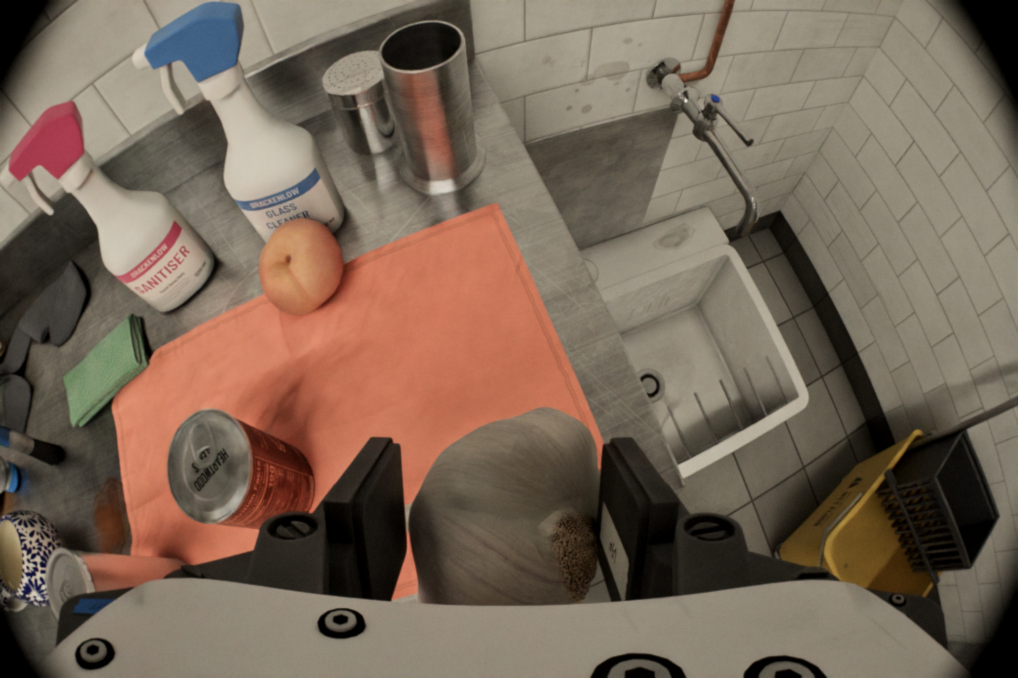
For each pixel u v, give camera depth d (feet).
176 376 1.427
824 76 2.737
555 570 0.348
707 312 4.422
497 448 0.376
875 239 3.447
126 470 1.320
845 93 3.002
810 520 3.572
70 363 1.463
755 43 2.296
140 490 1.299
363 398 1.388
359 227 1.579
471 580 0.320
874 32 2.353
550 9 1.792
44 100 1.041
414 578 1.225
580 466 0.398
